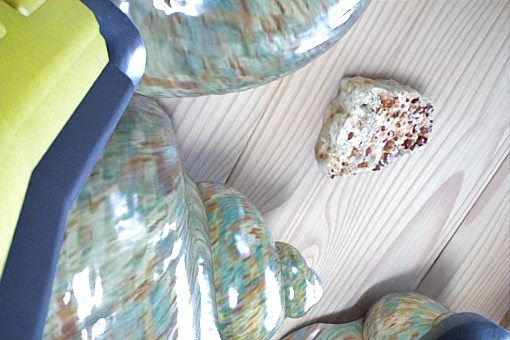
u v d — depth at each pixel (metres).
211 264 0.293
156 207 0.269
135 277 0.262
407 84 0.376
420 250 0.458
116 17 0.064
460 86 0.395
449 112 0.402
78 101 0.054
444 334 0.079
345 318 0.460
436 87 0.387
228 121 0.336
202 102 0.324
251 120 0.342
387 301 0.441
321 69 0.345
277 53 0.226
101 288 0.258
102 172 0.262
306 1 0.220
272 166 0.363
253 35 0.219
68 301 0.258
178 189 0.280
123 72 0.063
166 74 0.224
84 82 0.056
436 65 0.378
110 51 0.063
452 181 0.436
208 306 0.292
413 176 0.417
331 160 0.358
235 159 0.350
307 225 0.398
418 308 0.435
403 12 0.349
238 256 0.294
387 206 0.421
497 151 0.441
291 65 0.234
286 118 0.351
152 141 0.280
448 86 0.391
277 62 0.229
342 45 0.343
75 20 0.059
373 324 0.433
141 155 0.273
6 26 0.051
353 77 0.350
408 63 0.368
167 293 0.270
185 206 0.283
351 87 0.346
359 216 0.414
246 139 0.346
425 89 0.384
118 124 0.274
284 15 0.219
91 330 0.261
